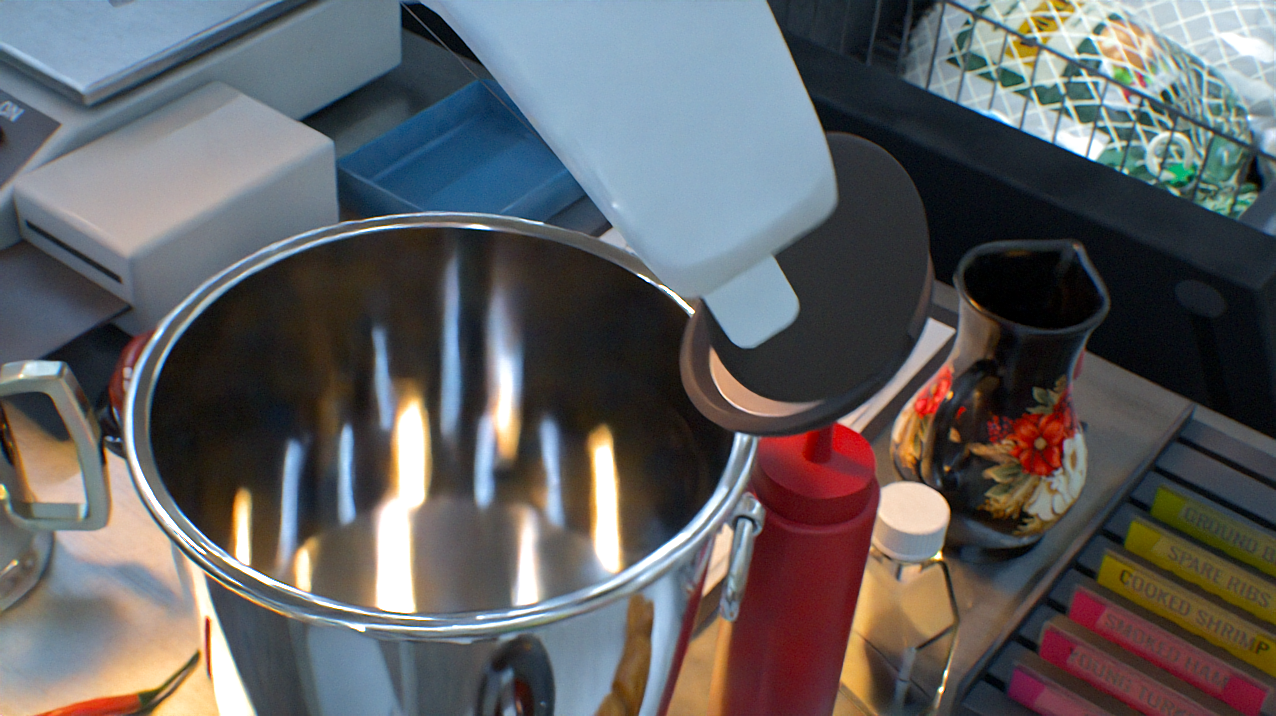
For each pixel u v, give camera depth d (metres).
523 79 0.298
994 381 0.828
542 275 0.681
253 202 0.972
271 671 0.565
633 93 0.300
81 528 0.833
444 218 0.672
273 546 0.713
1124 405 0.992
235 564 0.532
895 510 0.746
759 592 0.700
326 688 0.557
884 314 0.441
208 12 1.045
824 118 1.155
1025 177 1.093
